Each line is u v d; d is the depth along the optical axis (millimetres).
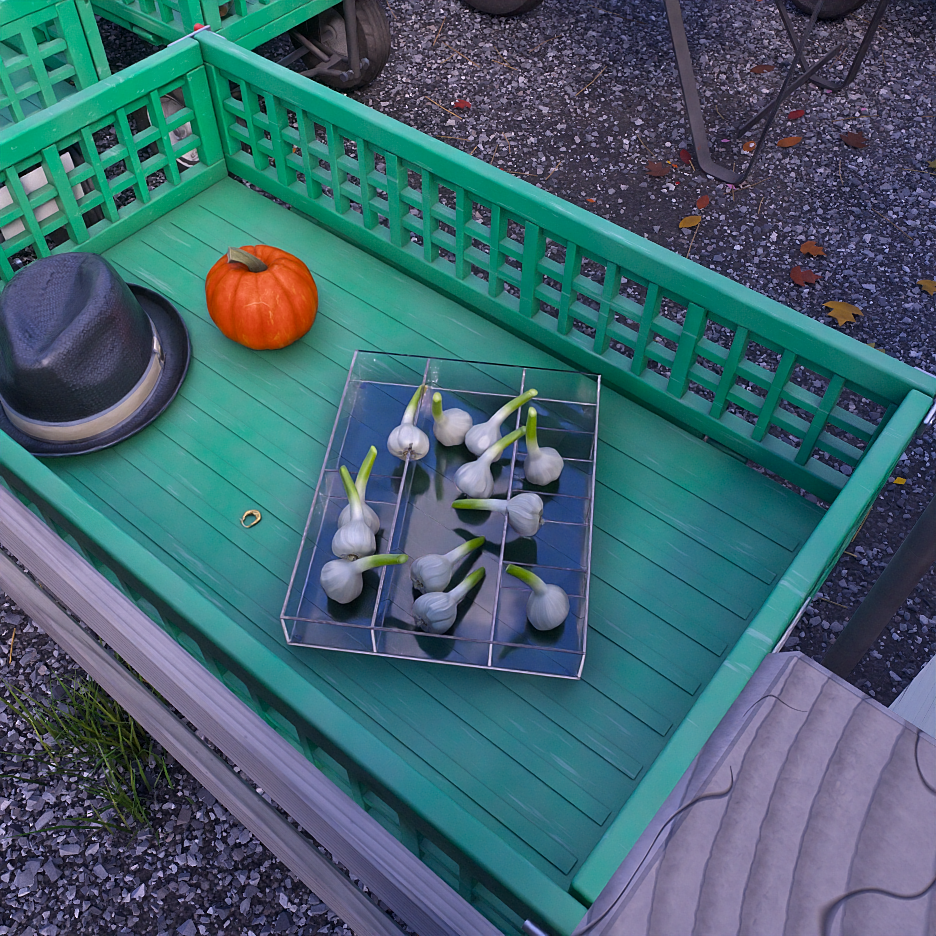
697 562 945
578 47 2254
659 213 1861
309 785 558
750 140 2023
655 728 835
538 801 796
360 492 925
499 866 572
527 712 845
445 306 1174
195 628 674
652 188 1911
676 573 935
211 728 621
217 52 1177
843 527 731
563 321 1080
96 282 1008
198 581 925
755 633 673
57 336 967
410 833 652
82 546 770
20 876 1073
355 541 880
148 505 980
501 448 967
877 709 113
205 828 1118
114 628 631
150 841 1108
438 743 826
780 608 686
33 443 1026
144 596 734
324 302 1176
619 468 1018
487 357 1120
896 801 106
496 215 1041
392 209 1150
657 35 2297
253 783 1150
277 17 1619
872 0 2424
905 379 831
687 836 104
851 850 103
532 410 942
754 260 1769
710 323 1660
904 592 616
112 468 1010
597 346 1069
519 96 2119
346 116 1095
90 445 1026
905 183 1930
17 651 1257
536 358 1120
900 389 839
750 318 899
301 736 682
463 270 1141
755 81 2173
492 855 576
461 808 595
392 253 1206
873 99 2133
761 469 1462
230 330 1072
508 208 1018
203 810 1125
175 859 1092
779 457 990
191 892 1068
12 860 1092
